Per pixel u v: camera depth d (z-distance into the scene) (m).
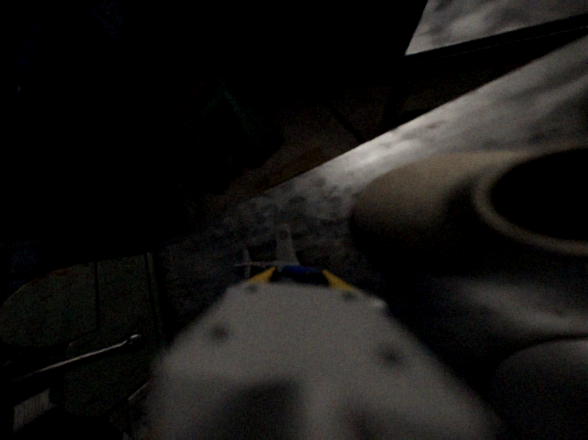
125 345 0.227
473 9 0.206
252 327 0.050
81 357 0.194
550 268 0.079
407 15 0.850
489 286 0.118
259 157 1.220
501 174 0.114
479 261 0.084
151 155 1.428
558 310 0.103
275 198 0.218
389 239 0.118
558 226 0.099
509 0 0.191
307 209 0.194
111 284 0.264
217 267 0.254
